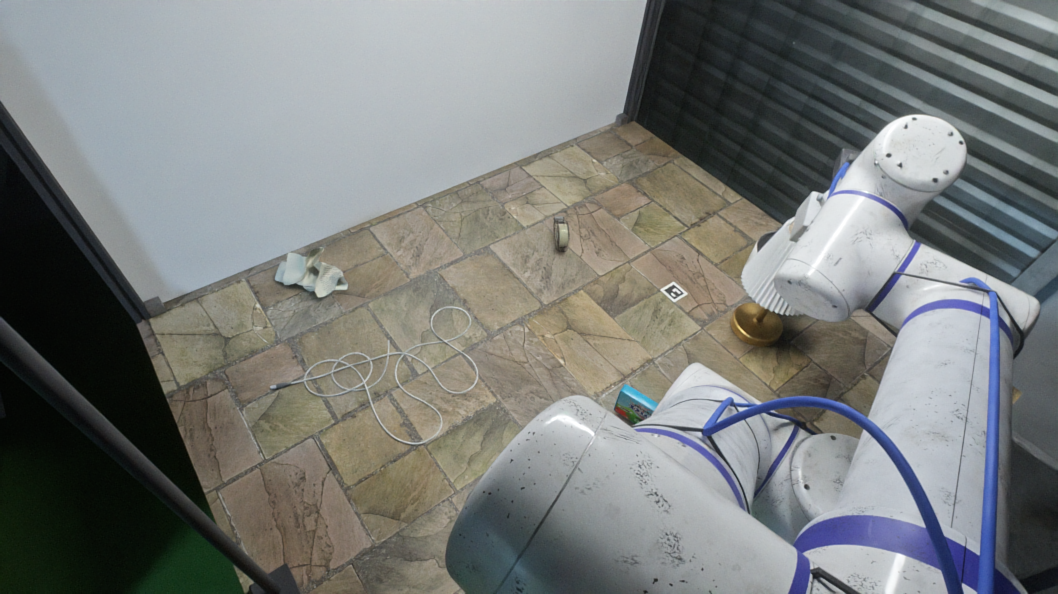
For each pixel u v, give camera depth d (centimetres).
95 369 208.1
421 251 138.8
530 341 123.4
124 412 197.9
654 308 131.6
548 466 28.9
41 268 237.0
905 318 63.5
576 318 128.3
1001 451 41.5
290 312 124.5
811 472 75.5
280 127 114.4
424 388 114.3
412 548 94.6
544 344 123.1
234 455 103.0
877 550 31.0
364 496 99.7
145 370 209.1
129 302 116.5
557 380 117.4
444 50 125.9
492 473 29.3
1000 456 40.9
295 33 104.5
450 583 91.6
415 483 101.7
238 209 120.5
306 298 127.3
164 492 56.5
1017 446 203.6
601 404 114.4
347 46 112.0
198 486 183.1
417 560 93.5
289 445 104.9
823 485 74.4
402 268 134.9
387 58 118.9
